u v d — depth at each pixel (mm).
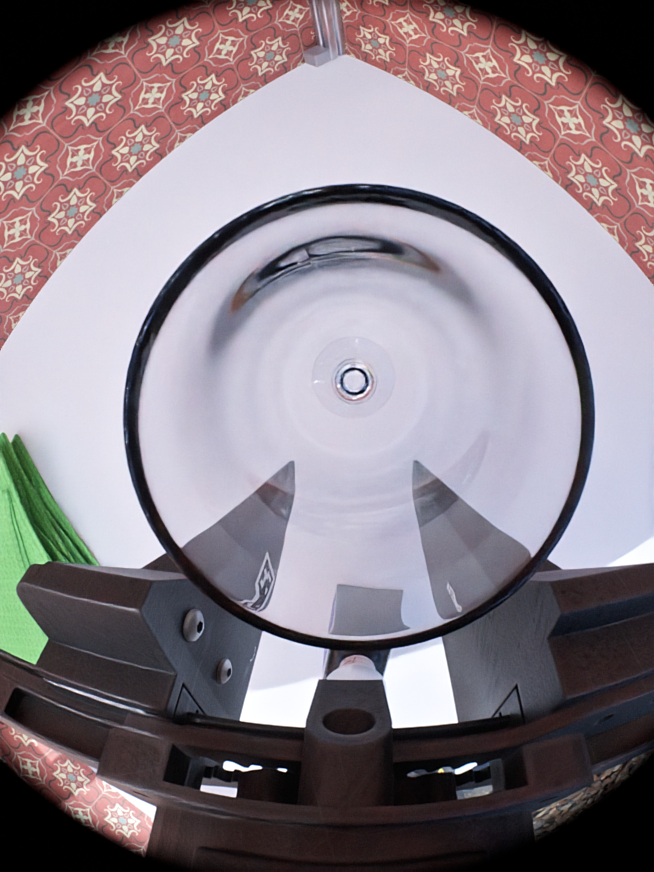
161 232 418
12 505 341
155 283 416
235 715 81
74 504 423
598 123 235
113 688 51
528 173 371
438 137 384
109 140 333
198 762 52
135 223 423
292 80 407
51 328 434
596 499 359
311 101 403
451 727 53
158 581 54
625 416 357
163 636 53
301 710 388
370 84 395
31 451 433
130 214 425
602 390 361
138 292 419
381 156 391
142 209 423
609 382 360
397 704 377
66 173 326
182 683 57
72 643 56
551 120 284
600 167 287
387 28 302
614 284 359
